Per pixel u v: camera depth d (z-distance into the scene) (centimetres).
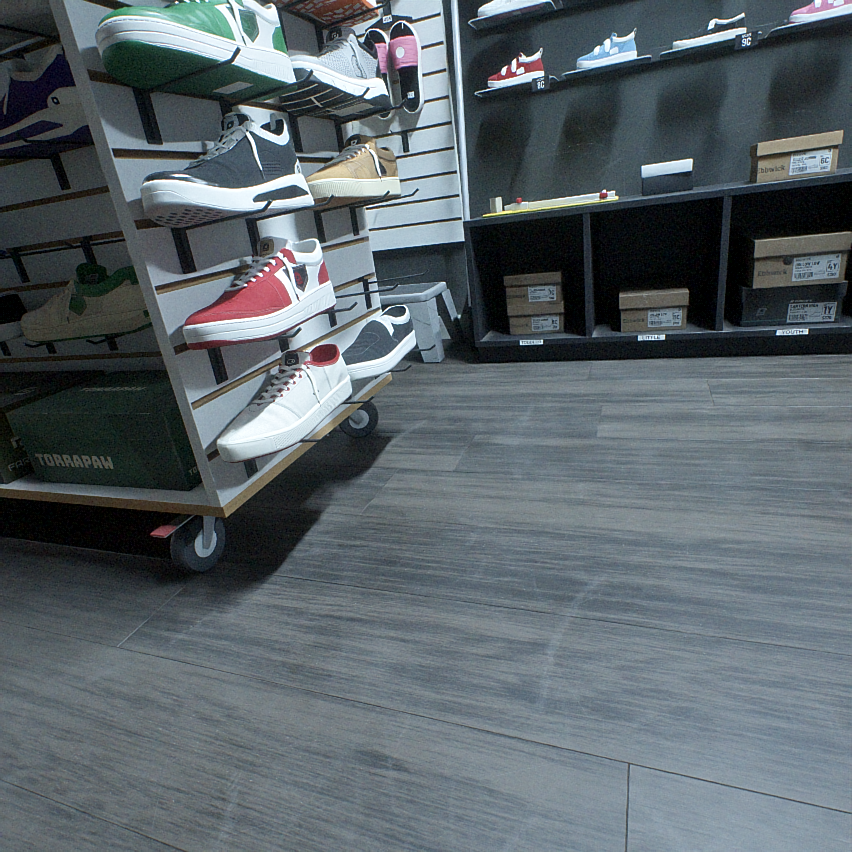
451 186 192.6
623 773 50.4
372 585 80.5
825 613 64.6
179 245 70.1
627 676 60.1
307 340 97.7
